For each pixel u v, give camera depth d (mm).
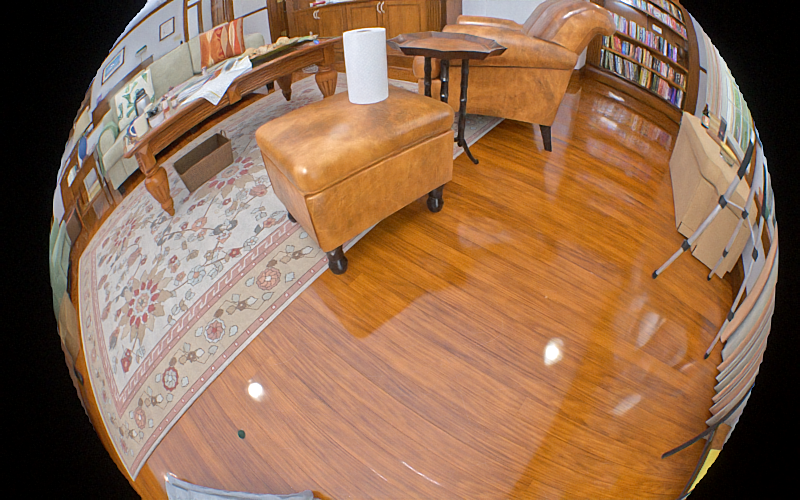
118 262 1097
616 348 797
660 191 1330
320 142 750
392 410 737
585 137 1668
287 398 750
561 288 961
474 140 1570
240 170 1509
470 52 822
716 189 807
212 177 1496
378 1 2125
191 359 796
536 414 702
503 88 1320
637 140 1734
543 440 650
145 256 1115
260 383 774
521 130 1675
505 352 831
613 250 1058
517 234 1125
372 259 1069
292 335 882
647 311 866
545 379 766
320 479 601
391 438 686
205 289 987
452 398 754
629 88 2489
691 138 1024
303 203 801
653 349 768
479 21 1575
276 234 1159
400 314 927
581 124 1798
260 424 690
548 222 1164
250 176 1455
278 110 2051
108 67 1443
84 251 1197
